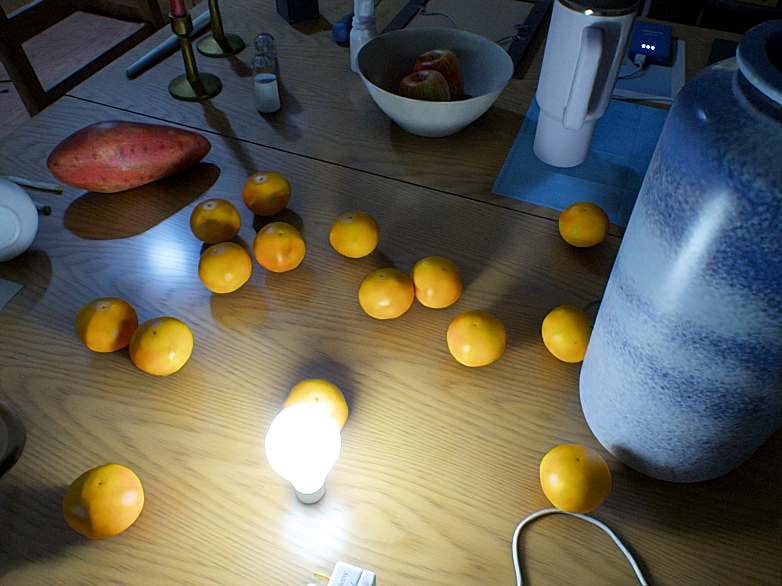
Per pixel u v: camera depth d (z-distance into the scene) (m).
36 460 0.583
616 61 0.797
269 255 0.718
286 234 0.726
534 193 0.872
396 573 0.523
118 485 0.516
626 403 0.531
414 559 0.531
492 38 1.162
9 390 0.634
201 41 1.135
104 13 2.951
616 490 0.578
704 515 0.564
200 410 0.624
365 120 0.988
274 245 0.717
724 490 0.580
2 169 0.880
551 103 0.845
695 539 0.549
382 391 0.645
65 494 0.519
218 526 0.546
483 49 0.993
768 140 0.361
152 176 0.844
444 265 0.698
